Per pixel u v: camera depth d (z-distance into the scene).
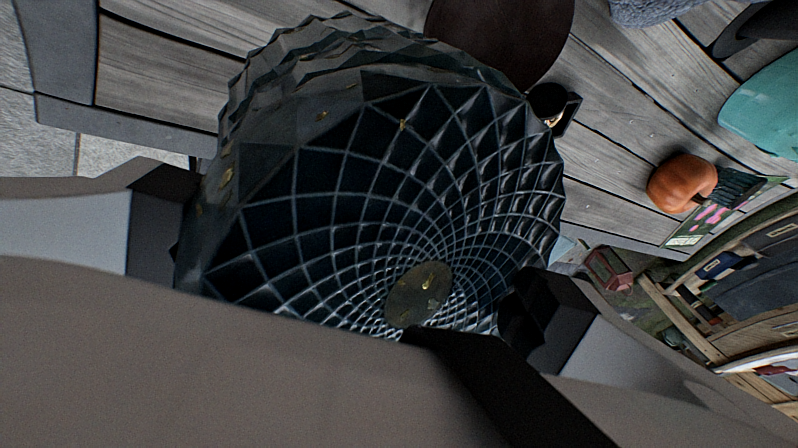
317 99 0.055
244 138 0.056
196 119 0.417
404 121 0.055
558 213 0.088
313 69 0.073
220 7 0.351
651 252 1.110
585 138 0.657
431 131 0.059
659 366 0.065
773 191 1.085
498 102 0.063
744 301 3.960
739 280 4.001
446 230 0.071
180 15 0.344
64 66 0.344
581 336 0.076
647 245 1.063
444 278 0.077
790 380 4.508
